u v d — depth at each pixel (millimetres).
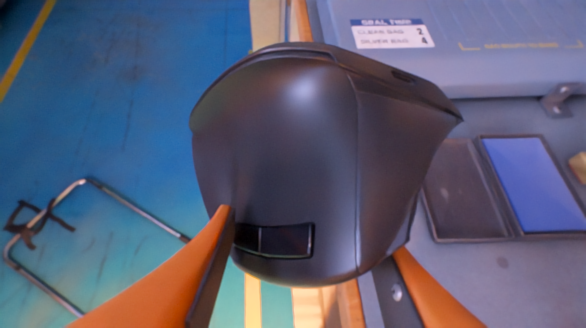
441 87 333
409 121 73
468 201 291
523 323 241
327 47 81
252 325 982
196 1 1883
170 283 61
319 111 80
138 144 1323
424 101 85
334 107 78
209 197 117
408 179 63
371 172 63
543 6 376
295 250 69
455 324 59
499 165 300
